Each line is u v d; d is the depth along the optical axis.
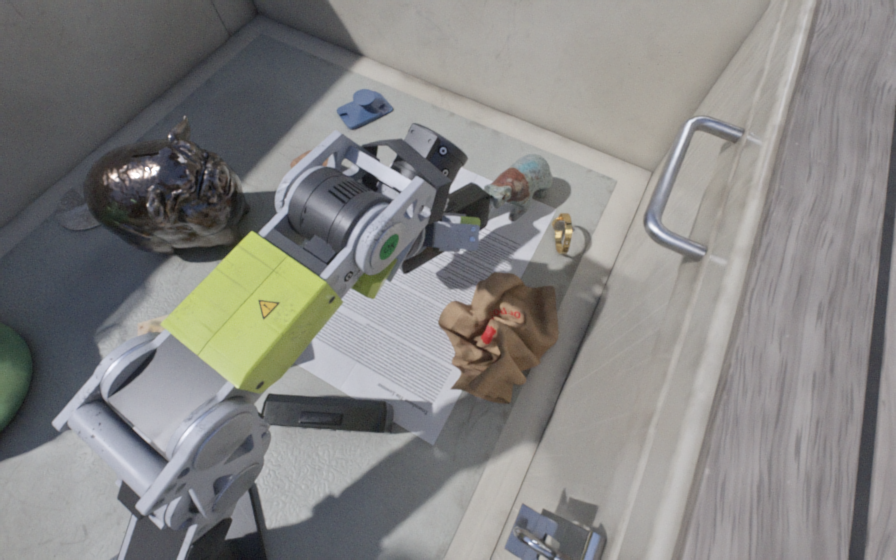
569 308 0.613
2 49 0.568
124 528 0.484
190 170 0.514
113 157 0.506
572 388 0.495
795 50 0.248
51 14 0.597
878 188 0.194
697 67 0.550
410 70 0.811
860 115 0.214
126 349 0.230
